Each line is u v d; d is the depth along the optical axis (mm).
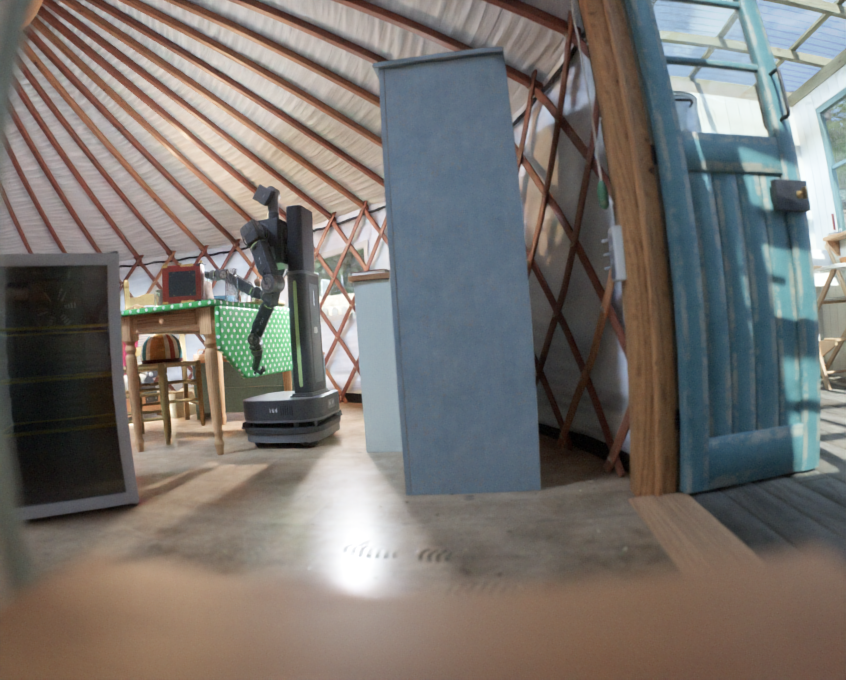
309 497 1515
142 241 4455
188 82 2657
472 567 968
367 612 164
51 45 2383
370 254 3660
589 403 1781
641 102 1257
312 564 1016
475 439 1467
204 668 126
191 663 127
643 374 1265
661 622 137
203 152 3397
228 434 2732
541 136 1982
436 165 1478
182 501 1469
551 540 1065
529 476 1444
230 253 4540
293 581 189
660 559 890
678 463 1324
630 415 1327
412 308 1491
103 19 2217
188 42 2349
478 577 921
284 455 2142
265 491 1589
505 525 1188
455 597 172
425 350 1486
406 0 1692
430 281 1483
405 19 1797
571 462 1712
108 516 1290
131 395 2234
